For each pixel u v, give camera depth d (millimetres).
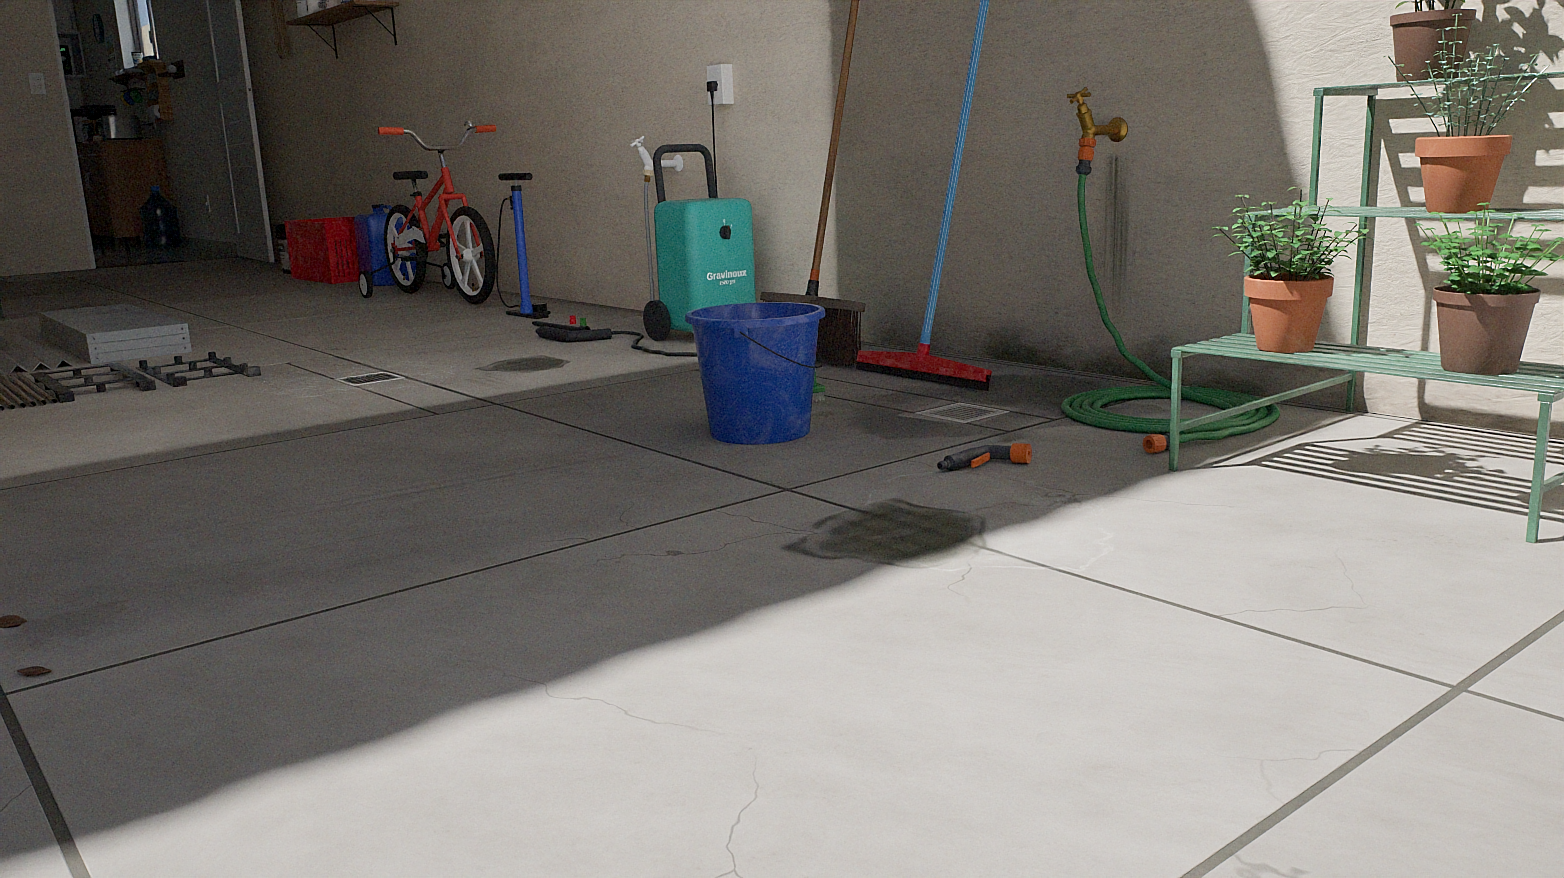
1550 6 2166
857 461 2307
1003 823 1064
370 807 1131
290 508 2136
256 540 1959
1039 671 1366
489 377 3352
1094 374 3087
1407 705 1253
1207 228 2761
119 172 9567
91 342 3846
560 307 4862
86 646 1544
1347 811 1062
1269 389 2711
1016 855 1016
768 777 1157
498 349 3842
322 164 7061
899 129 3451
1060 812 1078
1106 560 1715
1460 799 1074
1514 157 2252
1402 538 1760
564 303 4991
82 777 1208
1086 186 2995
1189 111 2745
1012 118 3135
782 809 1100
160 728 1308
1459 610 1492
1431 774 1117
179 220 9780
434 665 1445
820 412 2747
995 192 3220
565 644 1492
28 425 2939
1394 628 1446
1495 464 2123
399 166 6211
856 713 1281
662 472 2282
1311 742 1184
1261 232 1996
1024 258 3183
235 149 7941
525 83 5061
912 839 1045
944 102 3304
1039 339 3190
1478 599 1524
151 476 2399
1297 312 2001
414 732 1277
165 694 1393
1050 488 2080
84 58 11458
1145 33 2797
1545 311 2256
